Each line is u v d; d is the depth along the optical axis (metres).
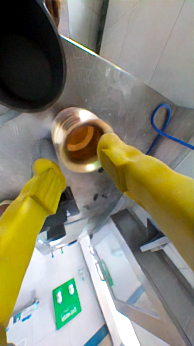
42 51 0.107
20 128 0.157
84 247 1.792
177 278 0.344
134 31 0.393
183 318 0.260
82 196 0.399
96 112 0.198
